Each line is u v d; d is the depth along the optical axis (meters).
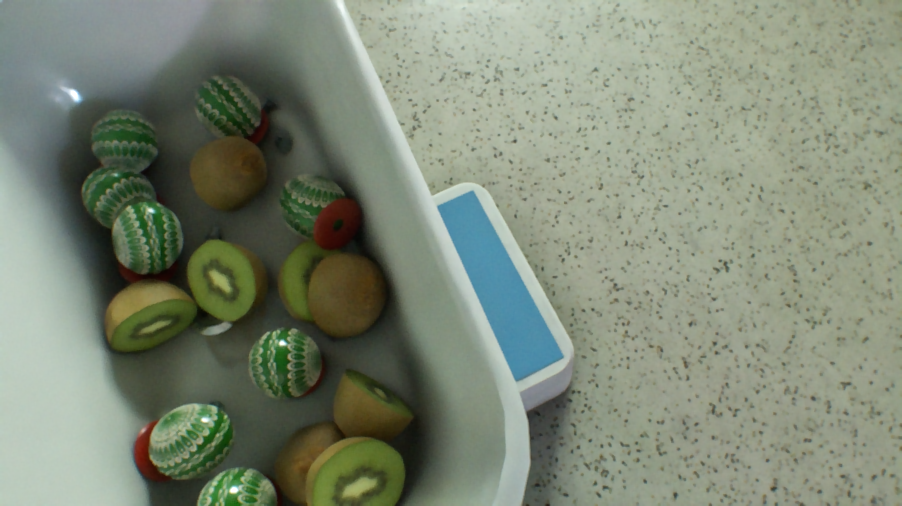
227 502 0.334
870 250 0.950
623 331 0.909
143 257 0.395
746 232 0.961
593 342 0.904
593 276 0.937
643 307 0.921
